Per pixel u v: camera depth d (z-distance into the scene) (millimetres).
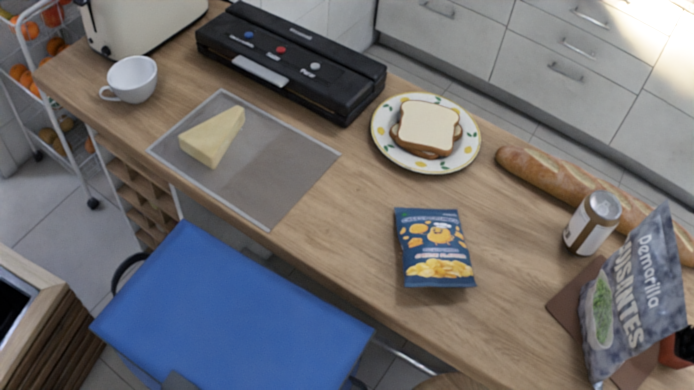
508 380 689
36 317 1205
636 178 2183
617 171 2199
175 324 713
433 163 898
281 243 801
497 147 955
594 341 664
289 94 972
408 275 744
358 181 883
